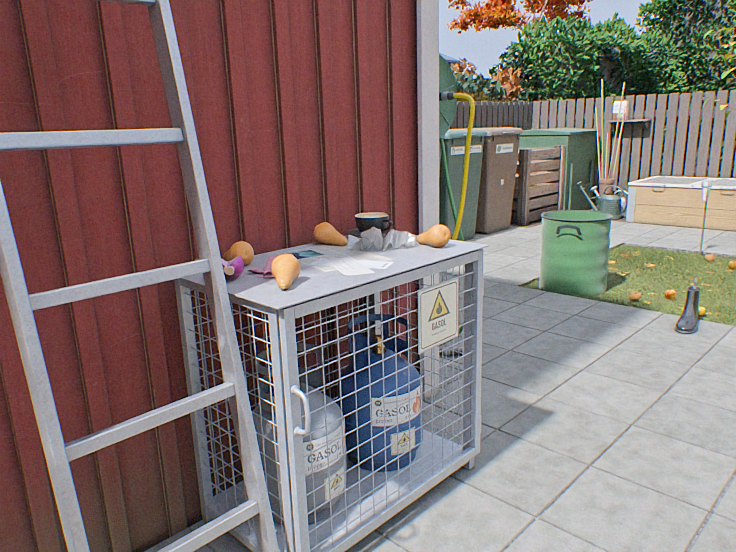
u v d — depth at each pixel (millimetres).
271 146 1716
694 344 2883
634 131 6800
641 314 3337
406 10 2032
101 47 1341
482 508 1715
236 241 1679
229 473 1762
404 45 2051
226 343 1288
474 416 1841
